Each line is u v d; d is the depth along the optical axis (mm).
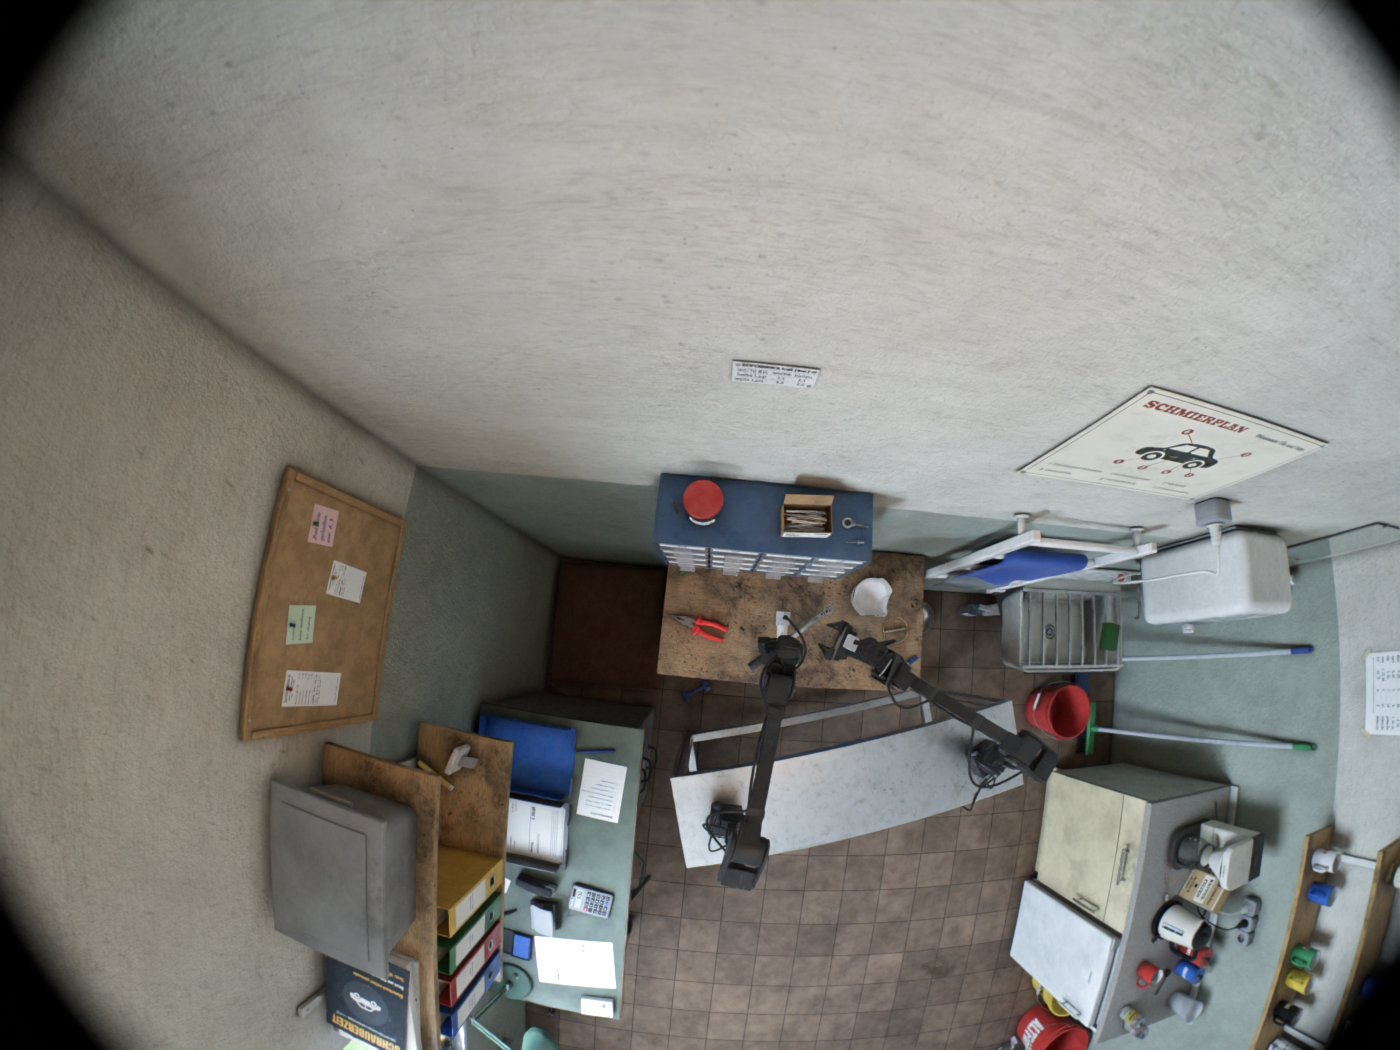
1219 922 1186
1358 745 867
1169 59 169
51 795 263
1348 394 384
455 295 515
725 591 1615
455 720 1460
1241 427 536
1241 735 1431
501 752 1201
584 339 600
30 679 268
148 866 380
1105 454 717
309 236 398
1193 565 1082
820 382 653
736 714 2356
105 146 212
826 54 239
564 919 1443
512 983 1339
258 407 658
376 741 1036
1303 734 1121
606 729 1630
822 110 281
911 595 1612
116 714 389
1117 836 1556
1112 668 1727
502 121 298
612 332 582
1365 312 263
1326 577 1148
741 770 1475
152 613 469
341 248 423
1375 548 937
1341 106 126
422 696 1264
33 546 286
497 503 1518
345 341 609
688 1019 1913
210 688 569
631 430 870
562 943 1415
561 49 243
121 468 412
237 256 408
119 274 354
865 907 2089
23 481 270
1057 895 1810
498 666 1806
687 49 245
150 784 424
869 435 796
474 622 1591
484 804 1162
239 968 480
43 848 229
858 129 291
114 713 386
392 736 1106
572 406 793
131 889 338
